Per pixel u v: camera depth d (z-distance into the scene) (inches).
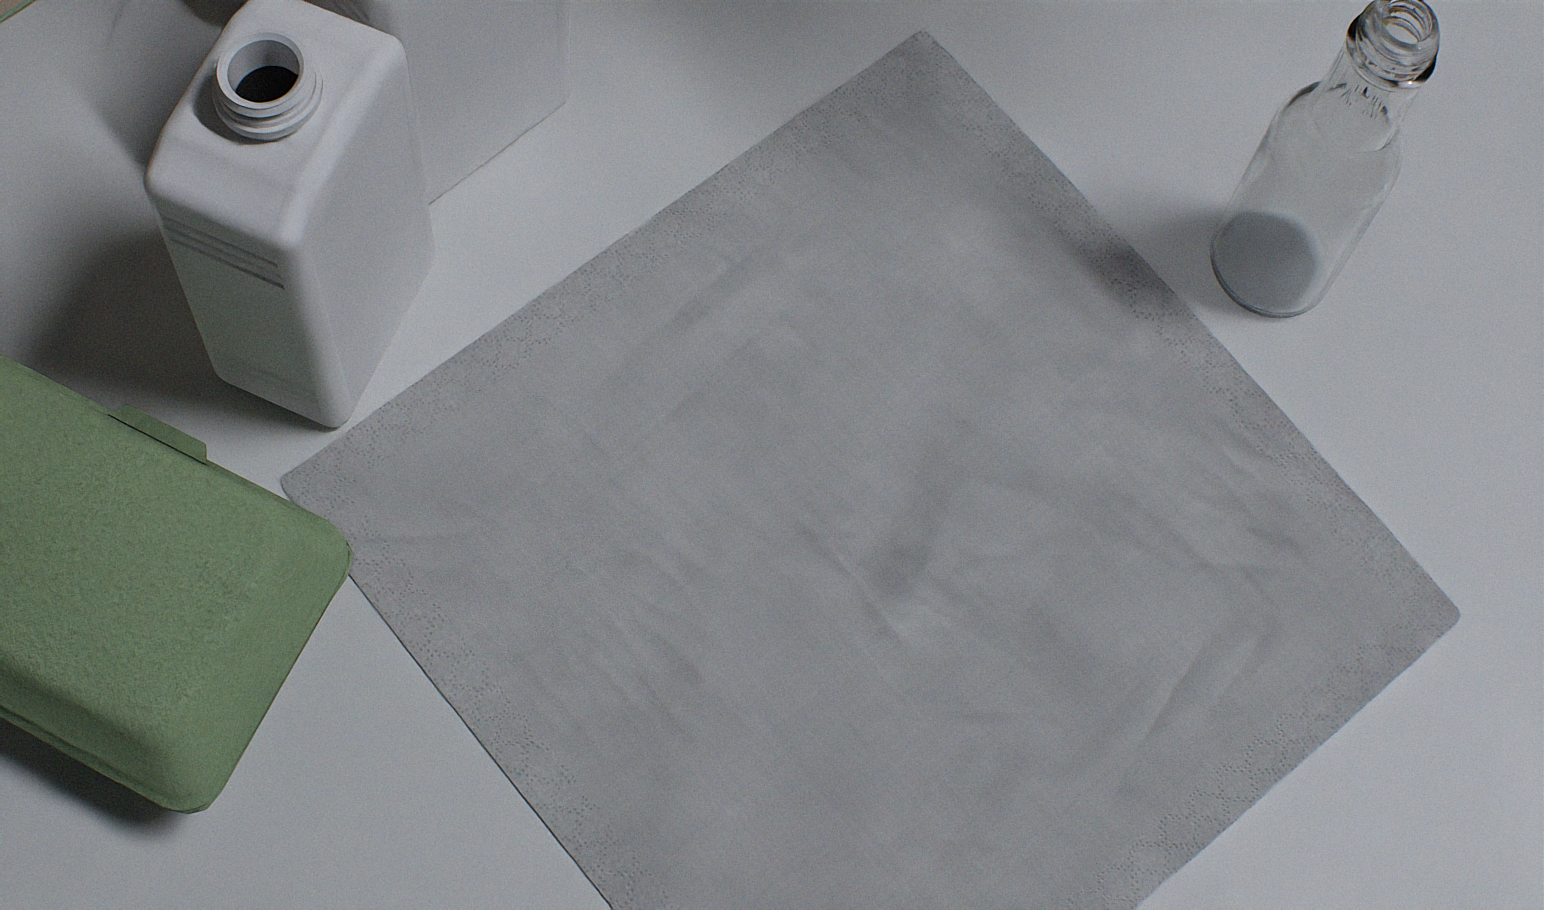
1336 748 30.05
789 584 30.64
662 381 31.60
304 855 29.27
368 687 30.07
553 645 30.28
